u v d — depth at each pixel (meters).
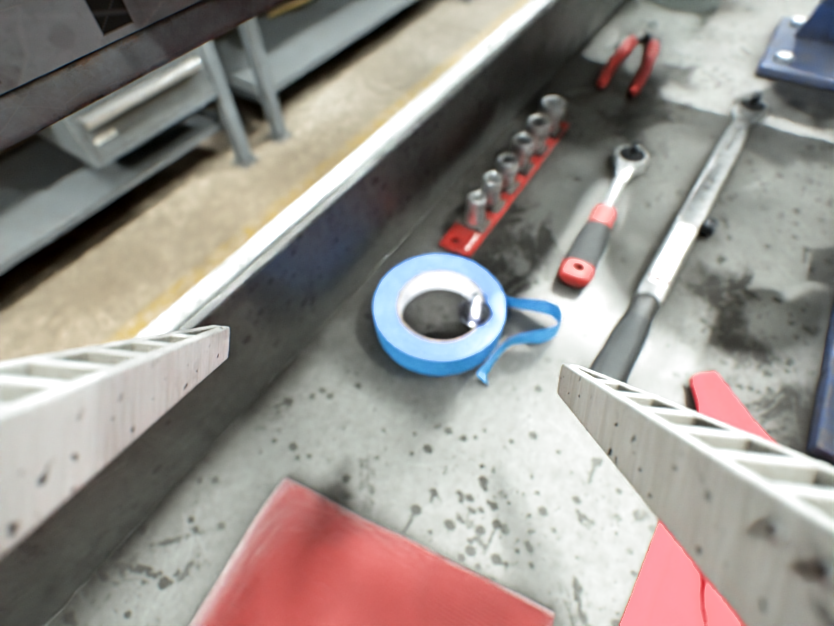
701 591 0.257
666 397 0.326
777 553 0.053
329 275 0.349
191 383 0.102
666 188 0.456
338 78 2.374
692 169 0.471
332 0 2.494
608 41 0.638
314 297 0.344
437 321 0.372
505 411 0.325
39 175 1.671
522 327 0.366
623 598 0.257
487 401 0.329
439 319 0.373
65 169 1.686
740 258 0.399
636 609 0.253
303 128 2.118
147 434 0.261
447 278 0.380
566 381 0.120
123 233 1.749
